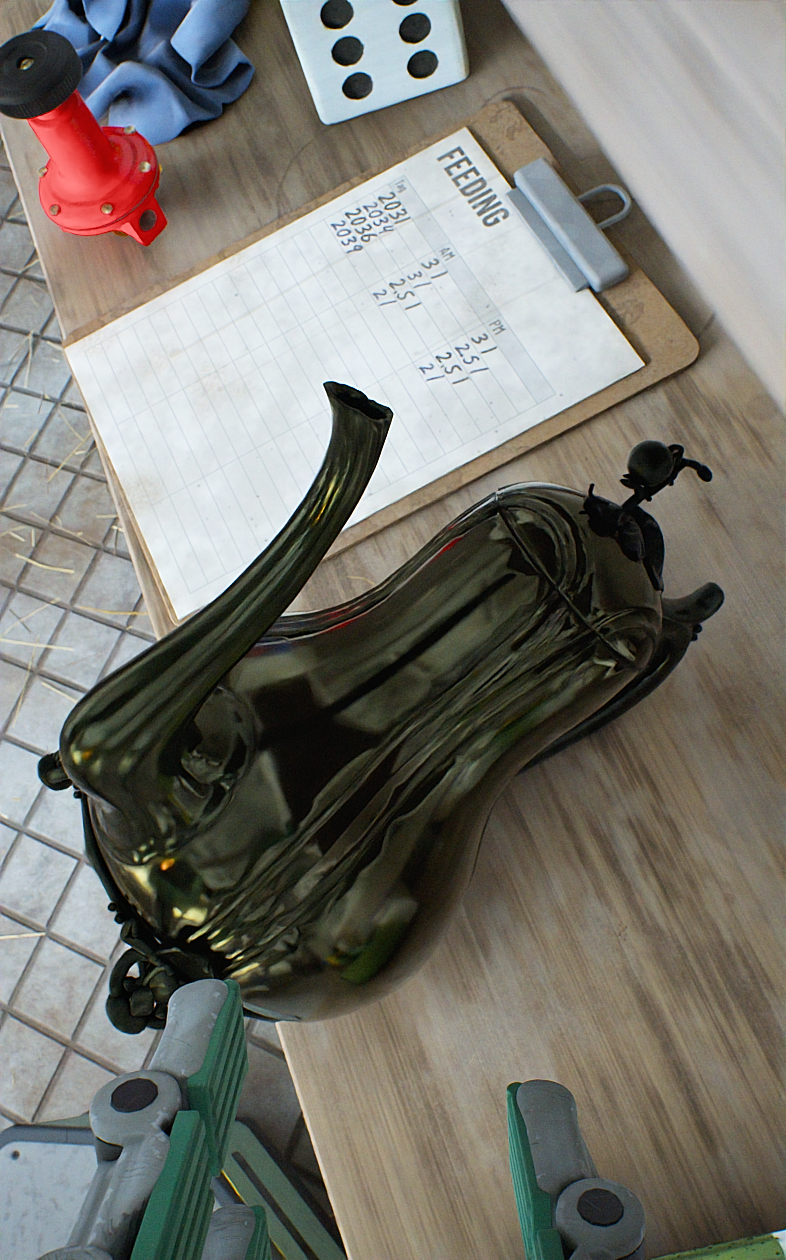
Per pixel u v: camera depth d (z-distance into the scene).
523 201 0.600
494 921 0.467
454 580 0.350
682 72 0.050
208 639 0.302
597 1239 0.169
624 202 0.594
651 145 0.058
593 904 0.460
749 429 0.526
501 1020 0.451
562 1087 0.205
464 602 0.346
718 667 0.486
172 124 0.690
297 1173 1.241
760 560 0.500
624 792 0.475
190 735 0.329
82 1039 1.356
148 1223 0.146
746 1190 0.409
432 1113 0.444
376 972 0.363
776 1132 0.414
